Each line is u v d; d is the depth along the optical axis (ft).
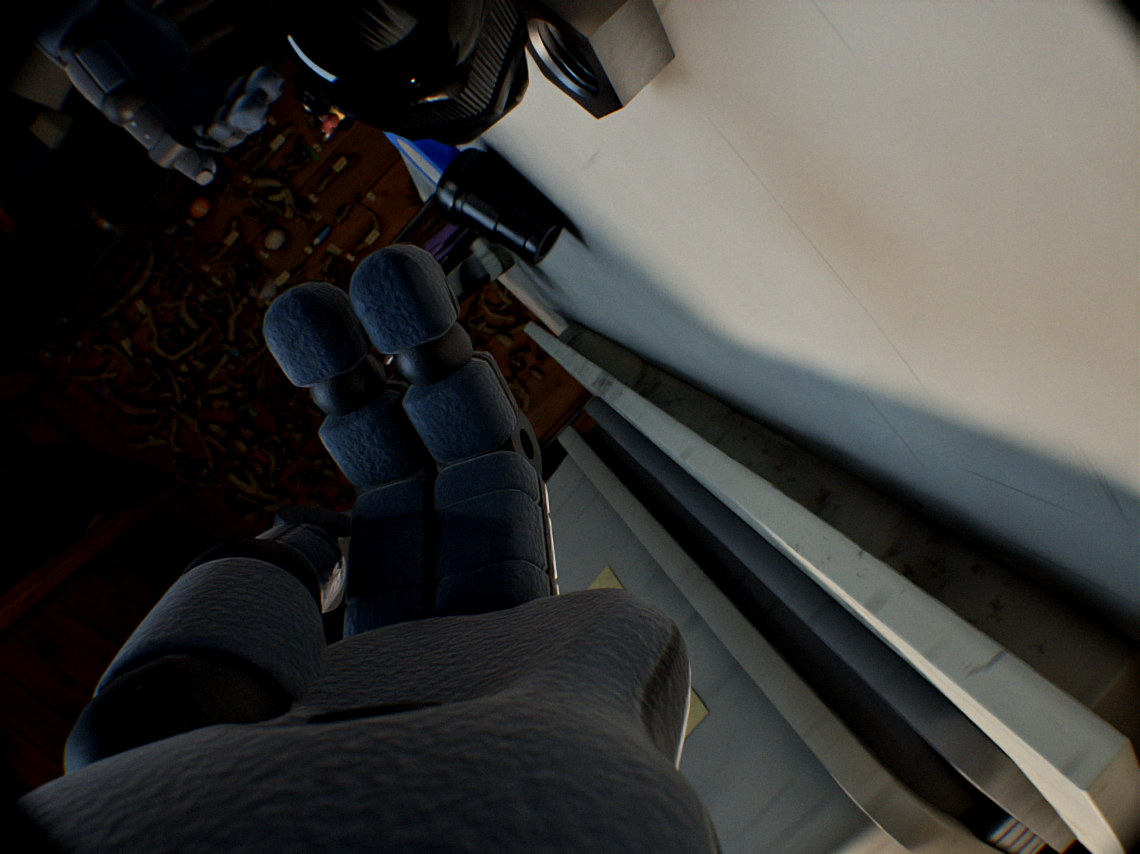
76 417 7.754
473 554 0.337
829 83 0.307
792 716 1.033
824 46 0.286
